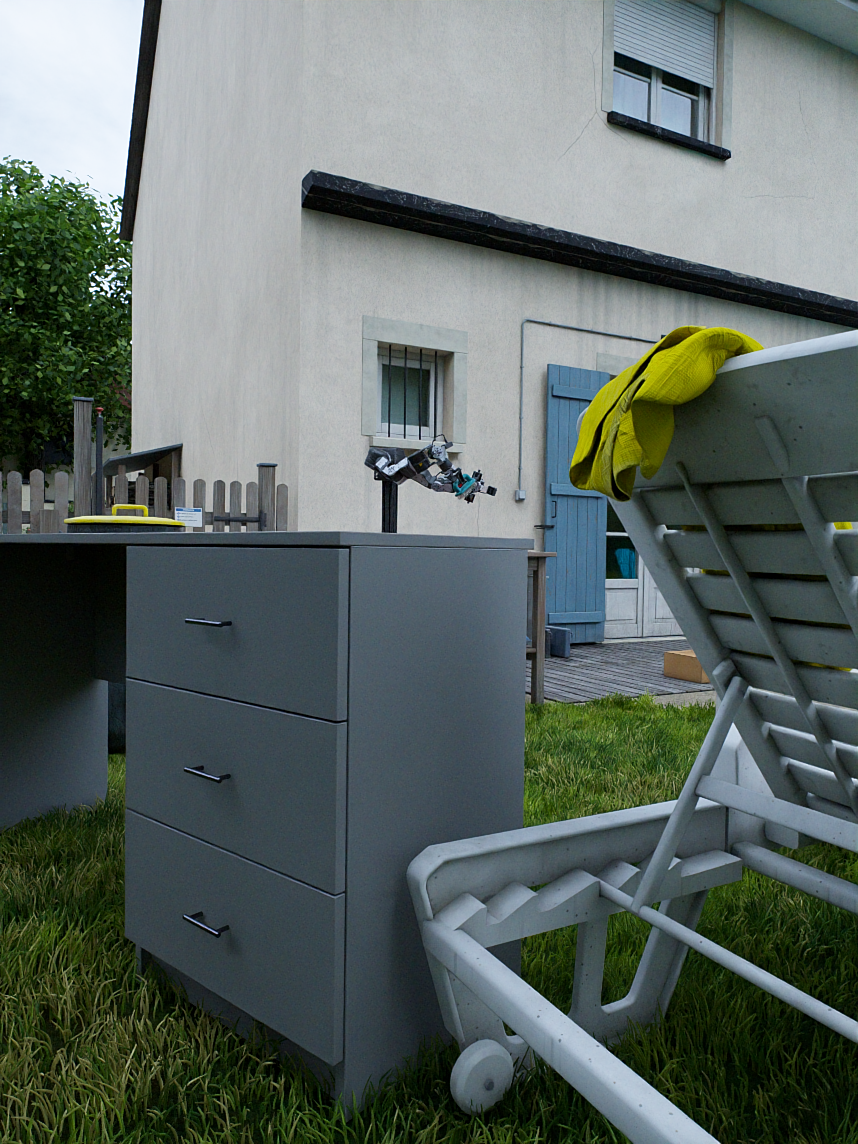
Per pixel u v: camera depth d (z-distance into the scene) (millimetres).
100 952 1362
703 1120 980
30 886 1637
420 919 1034
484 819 1216
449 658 1140
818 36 7348
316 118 5199
